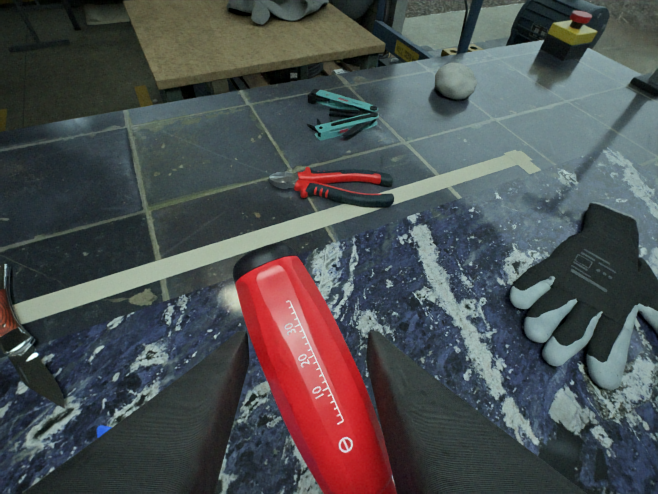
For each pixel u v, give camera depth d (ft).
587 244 1.227
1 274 1.034
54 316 1.000
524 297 1.091
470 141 1.712
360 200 1.336
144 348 0.956
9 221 1.207
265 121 1.701
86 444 0.805
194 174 1.424
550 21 4.021
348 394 0.324
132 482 0.191
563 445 0.872
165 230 1.228
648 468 0.852
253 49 2.387
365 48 2.552
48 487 0.186
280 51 2.395
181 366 0.932
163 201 1.316
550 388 0.962
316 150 1.581
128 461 0.205
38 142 1.486
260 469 0.798
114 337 0.970
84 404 0.858
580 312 1.065
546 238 1.324
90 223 1.225
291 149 1.573
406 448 0.237
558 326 1.087
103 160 1.441
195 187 1.376
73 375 0.899
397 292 1.126
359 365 0.967
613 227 1.321
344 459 0.307
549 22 4.030
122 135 1.555
